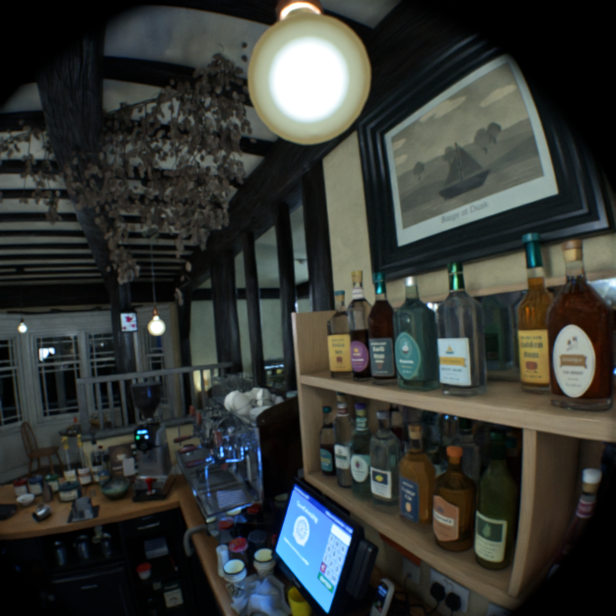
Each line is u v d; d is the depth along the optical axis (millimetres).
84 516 1589
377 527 799
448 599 817
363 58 201
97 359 5318
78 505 1665
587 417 387
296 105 208
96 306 4897
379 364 794
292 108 211
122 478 1955
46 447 4513
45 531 1475
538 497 463
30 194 1797
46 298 4397
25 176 1179
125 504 1768
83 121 1002
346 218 1190
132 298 4968
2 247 2633
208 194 1007
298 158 1394
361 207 1111
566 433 408
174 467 2091
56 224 2407
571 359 428
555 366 455
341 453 993
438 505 661
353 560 805
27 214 2096
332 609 783
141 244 3219
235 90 1191
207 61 1065
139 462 1909
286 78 196
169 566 1909
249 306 2209
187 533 1461
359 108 226
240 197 2075
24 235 2448
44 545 1574
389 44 862
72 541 1817
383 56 894
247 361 5888
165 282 5215
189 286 4184
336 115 217
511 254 673
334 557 854
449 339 618
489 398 566
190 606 1842
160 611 1831
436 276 863
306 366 1133
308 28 183
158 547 2040
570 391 430
